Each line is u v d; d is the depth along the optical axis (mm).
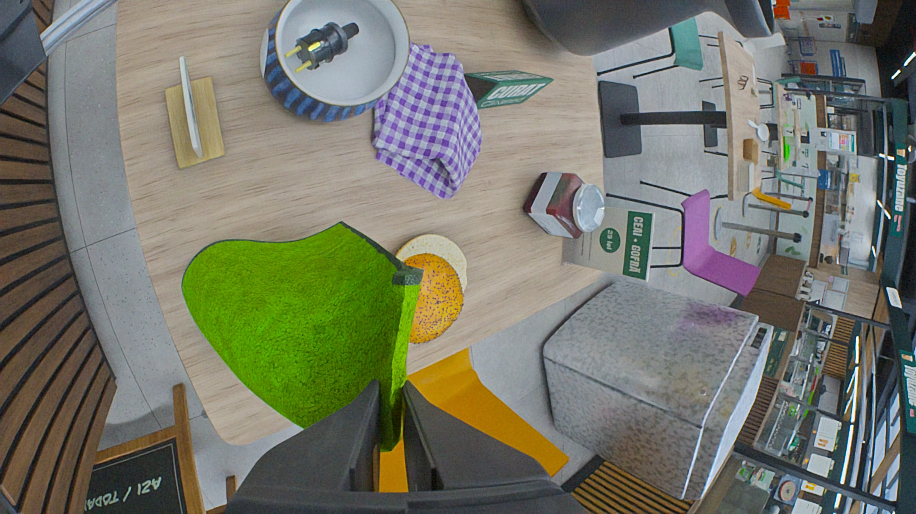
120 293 746
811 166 4649
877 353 5560
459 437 82
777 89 1954
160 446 687
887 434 3959
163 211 278
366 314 171
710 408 1142
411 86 392
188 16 241
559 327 1893
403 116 394
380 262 194
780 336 3349
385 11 297
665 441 1330
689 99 2467
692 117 1535
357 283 196
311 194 368
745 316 1468
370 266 200
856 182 5086
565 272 640
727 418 1091
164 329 844
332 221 388
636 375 1409
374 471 96
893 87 4678
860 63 5377
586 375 1612
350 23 319
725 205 3394
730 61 1101
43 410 333
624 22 376
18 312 339
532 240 575
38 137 442
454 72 399
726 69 1086
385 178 414
